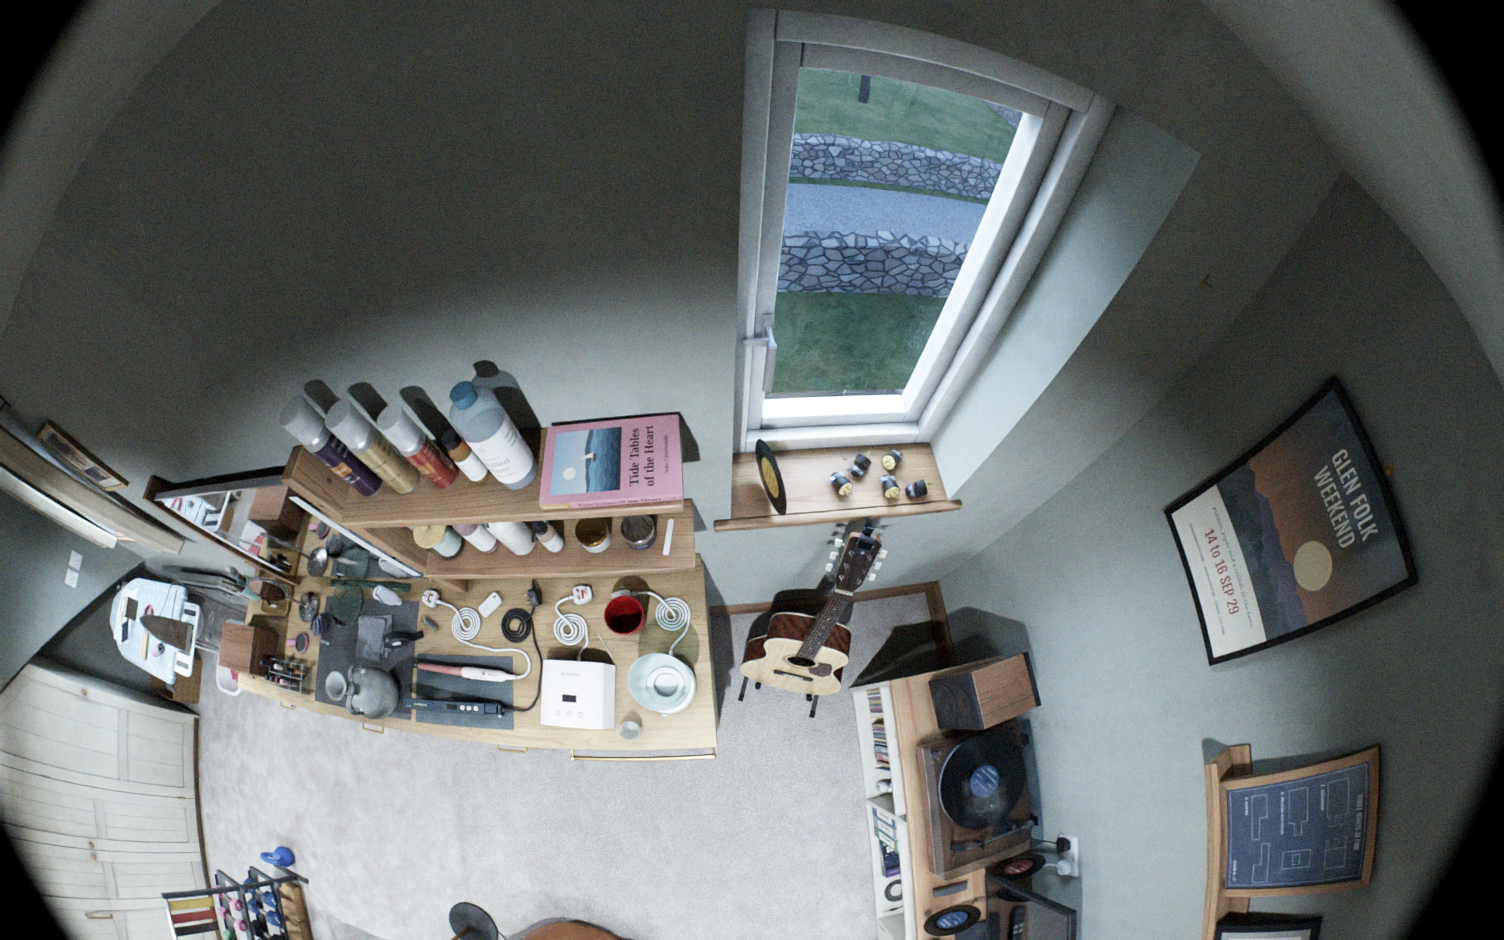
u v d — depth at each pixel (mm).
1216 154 246
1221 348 532
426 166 286
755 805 1553
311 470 612
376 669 956
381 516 576
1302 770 240
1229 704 481
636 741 1034
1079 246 525
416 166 282
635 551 862
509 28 202
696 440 739
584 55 238
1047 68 234
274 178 224
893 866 1317
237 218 234
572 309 474
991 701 980
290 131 195
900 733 1185
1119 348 579
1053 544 1140
